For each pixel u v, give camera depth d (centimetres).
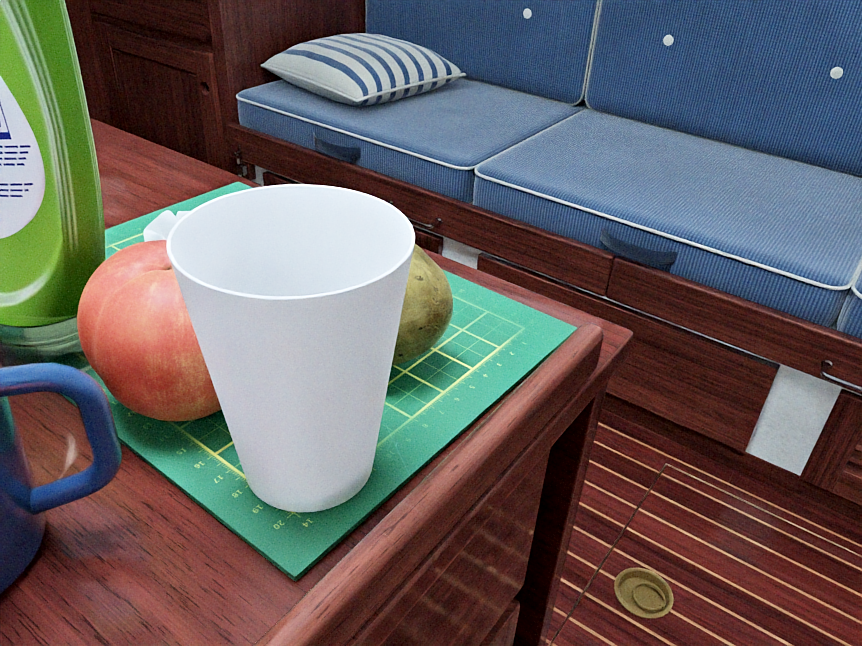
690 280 124.5
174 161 59.5
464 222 146.7
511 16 176.9
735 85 153.5
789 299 116.6
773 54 146.7
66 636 24.8
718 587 115.0
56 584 26.4
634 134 163.3
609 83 169.8
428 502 26.8
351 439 27.3
